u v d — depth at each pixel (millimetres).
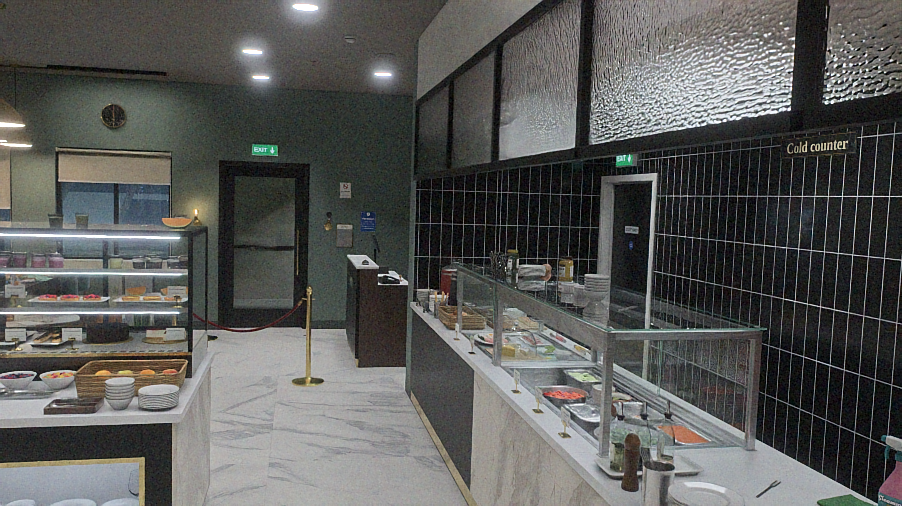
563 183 6703
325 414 6028
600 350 2678
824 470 3887
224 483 4531
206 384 4030
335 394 6646
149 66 8194
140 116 9201
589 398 3849
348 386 6941
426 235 6478
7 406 3042
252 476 4657
